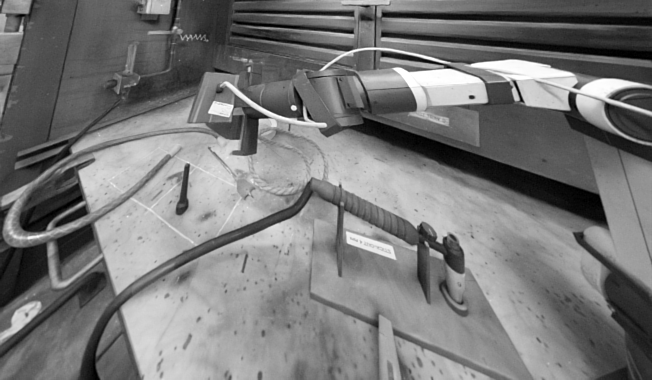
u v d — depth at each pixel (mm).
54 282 235
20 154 420
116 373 303
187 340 196
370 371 183
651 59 299
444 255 235
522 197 378
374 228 310
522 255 282
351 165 442
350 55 531
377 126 611
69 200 482
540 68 186
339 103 189
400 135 568
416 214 335
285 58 636
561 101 166
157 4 597
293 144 506
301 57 633
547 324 217
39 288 351
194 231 294
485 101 178
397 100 183
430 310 219
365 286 236
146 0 581
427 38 467
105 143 451
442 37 450
